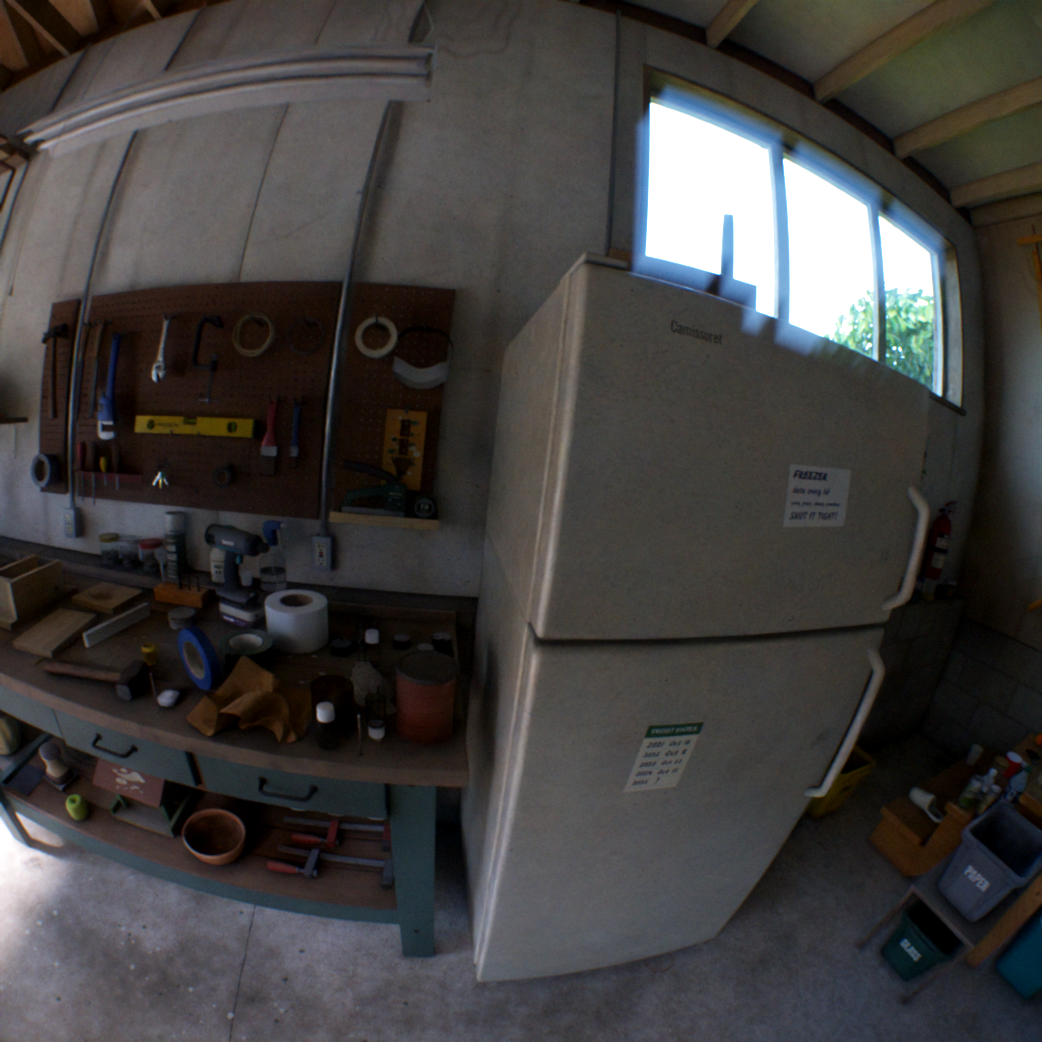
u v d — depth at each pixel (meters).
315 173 1.048
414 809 0.721
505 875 0.630
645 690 0.583
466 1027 0.627
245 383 1.129
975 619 1.657
